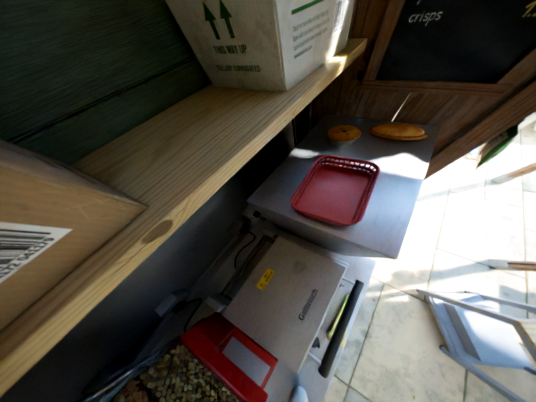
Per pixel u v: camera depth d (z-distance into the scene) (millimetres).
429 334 1135
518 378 974
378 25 361
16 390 327
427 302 1238
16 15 162
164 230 158
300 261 563
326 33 267
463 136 484
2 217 91
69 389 437
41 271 116
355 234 337
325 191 405
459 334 1008
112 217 138
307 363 567
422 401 978
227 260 820
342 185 408
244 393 405
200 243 607
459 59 351
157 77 276
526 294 1182
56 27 181
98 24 202
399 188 384
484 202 1604
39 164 124
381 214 353
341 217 358
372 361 1102
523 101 364
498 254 1343
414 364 1066
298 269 550
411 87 427
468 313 1003
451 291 1251
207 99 298
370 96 512
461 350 981
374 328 1195
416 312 1211
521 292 1189
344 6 267
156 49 257
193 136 229
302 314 477
